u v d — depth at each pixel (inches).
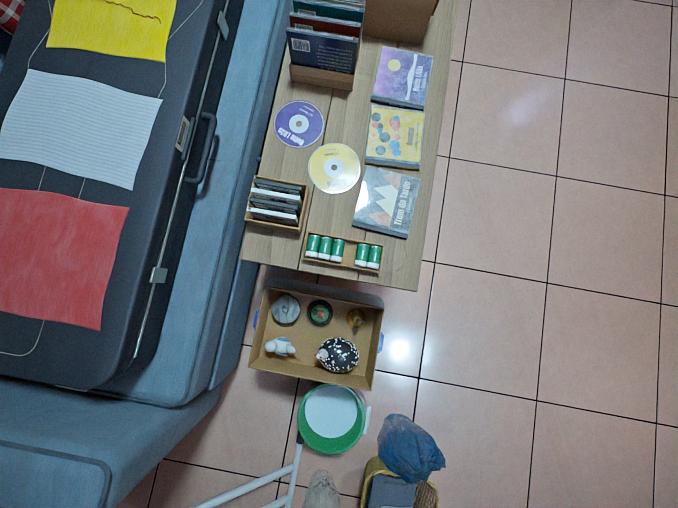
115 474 19.43
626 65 48.55
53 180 23.20
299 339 34.73
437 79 27.48
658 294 43.73
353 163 26.34
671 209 45.41
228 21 28.41
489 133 46.92
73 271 22.26
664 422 41.43
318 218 25.74
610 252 44.52
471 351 42.60
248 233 25.55
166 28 24.91
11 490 18.58
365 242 24.61
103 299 21.99
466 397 41.79
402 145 26.26
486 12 49.72
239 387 41.87
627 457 40.83
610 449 40.95
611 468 40.64
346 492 40.15
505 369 42.29
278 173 26.26
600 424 41.37
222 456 40.69
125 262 22.39
